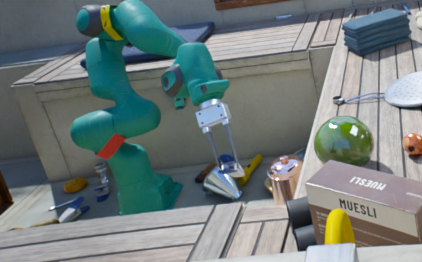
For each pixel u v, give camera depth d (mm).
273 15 2322
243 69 1862
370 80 1449
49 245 998
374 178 659
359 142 977
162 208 1770
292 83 1882
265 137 1975
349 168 690
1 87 2297
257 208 974
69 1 2417
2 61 2344
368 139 993
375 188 639
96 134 1634
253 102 1926
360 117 1246
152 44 1611
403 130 1152
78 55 2253
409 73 1449
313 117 1924
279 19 2254
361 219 639
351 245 305
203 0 2343
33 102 2015
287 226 912
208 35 2205
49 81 1962
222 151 2016
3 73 2272
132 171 1699
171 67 1487
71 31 2451
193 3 2352
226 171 1378
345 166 696
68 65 2115
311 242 789
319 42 1856
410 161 1032
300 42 1895
